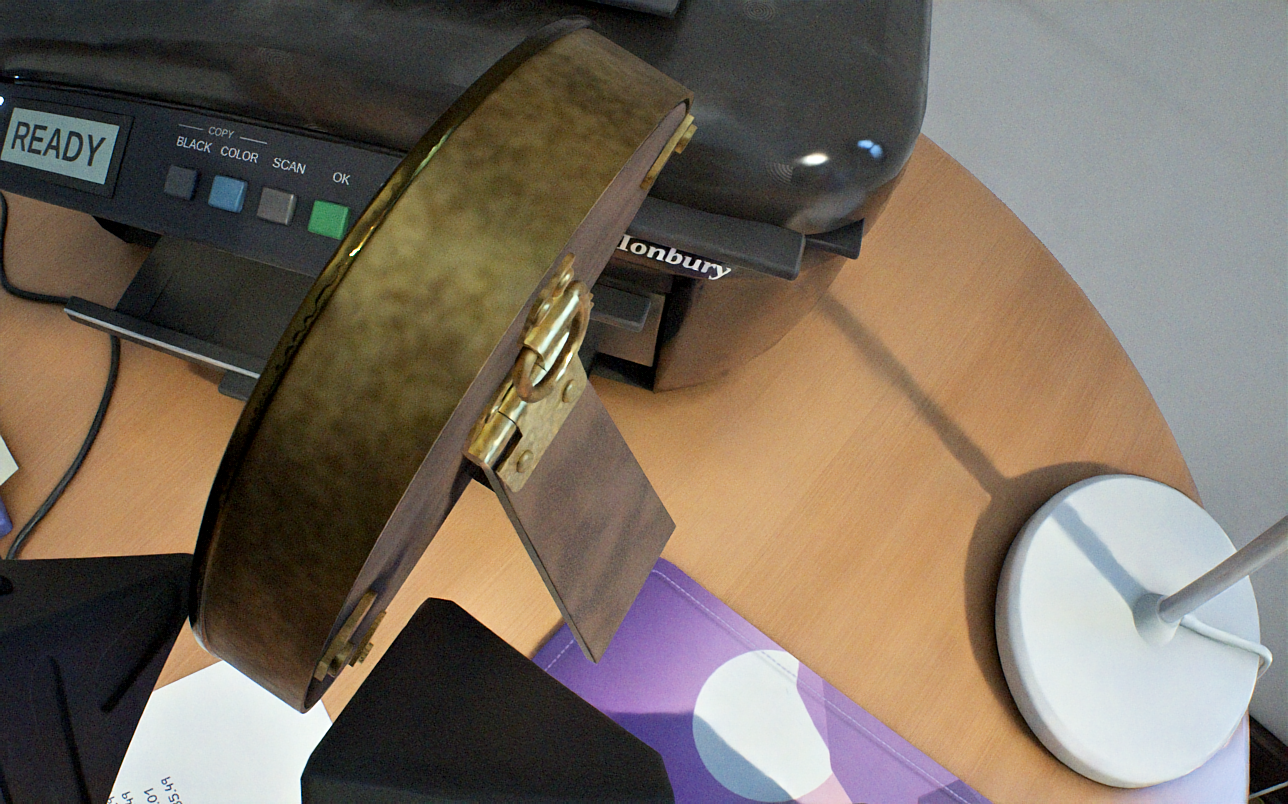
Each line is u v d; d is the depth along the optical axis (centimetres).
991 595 41.7
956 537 43.1
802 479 43.9
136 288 42.0
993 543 43.2
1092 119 70.1
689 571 40.9
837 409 46.2
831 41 29.9
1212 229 68.1
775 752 36.6
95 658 7.8
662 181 28.4
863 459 44.9
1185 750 35.7
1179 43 59.5
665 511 17.4
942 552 42.6
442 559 39.8
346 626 8.7
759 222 29.0
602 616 16.4
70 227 47.0
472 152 7.2
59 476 39.1
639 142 7.8
